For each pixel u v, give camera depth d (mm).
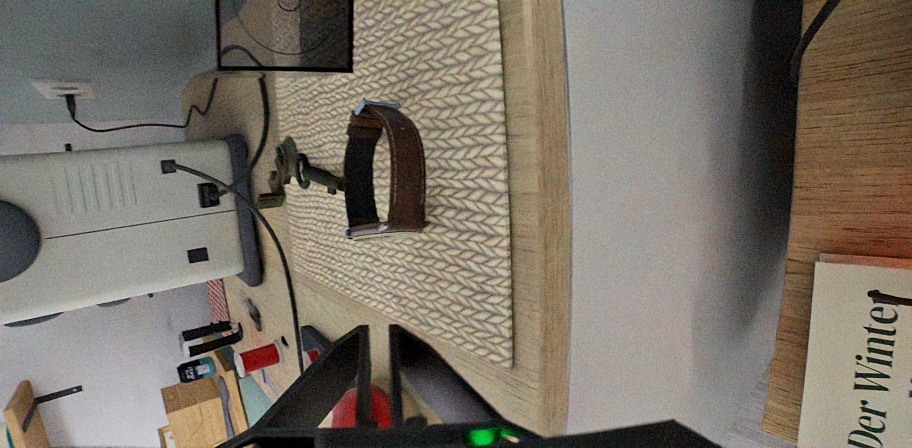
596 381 204
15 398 929
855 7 219
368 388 109
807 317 263
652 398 258
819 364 241
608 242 194
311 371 106
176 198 399
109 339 1143
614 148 189
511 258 173
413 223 189
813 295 239
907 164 214
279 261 418
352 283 287
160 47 521
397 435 65
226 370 1008
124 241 372
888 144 218
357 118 209
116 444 1173
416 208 190
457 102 178
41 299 334
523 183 162
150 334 1217
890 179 220
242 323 634
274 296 456
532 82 151
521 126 157
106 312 1133
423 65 191
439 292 211
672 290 254
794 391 275
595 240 186
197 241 417
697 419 339
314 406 112
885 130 218
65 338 1071
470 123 174
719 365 361
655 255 230
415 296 229
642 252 219
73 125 1032
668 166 230
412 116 204
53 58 501
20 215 304
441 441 65
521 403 182
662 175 226
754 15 334
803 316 265
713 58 269
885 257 227
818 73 237
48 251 334
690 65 242
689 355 295
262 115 392
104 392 1144
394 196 183
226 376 1003
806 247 258
